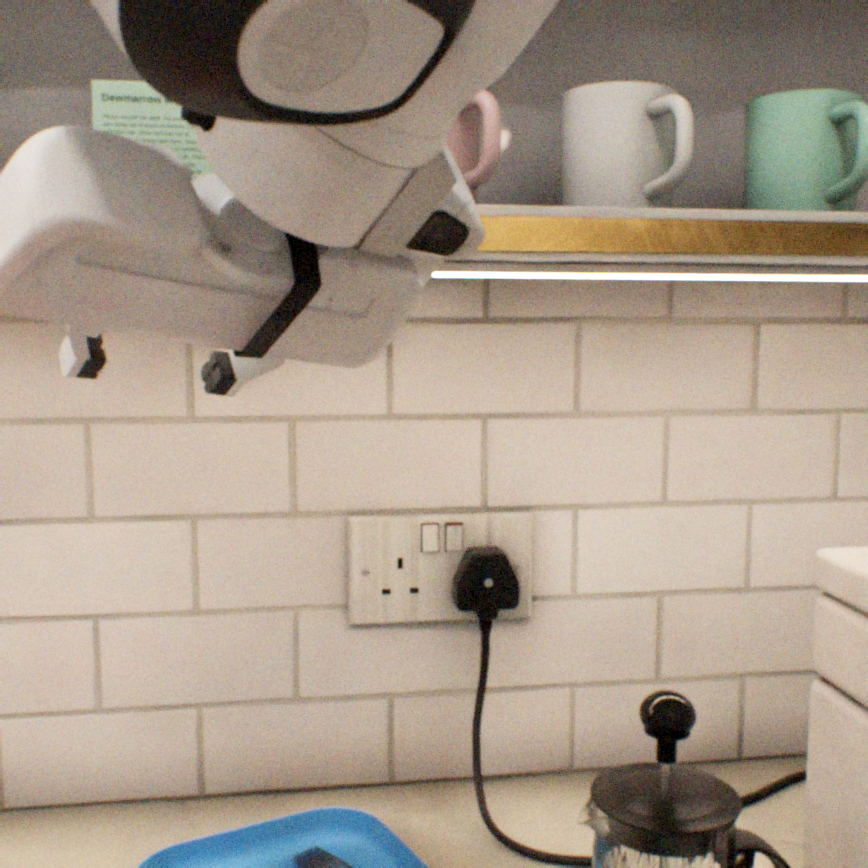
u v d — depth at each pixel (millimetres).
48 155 391
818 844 576
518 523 808
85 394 753
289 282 442
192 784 802
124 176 401
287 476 784
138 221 392
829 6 818
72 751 784
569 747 849
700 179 819
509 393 803
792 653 870
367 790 818
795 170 661
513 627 828
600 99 635
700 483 837
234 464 776
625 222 576
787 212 592
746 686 867
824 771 568
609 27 793
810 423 846
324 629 803
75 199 381
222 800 801
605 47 794
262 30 274
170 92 294
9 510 755
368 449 791
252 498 781
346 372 781
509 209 566
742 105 817
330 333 502
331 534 795
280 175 380
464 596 785
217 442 772
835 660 555
